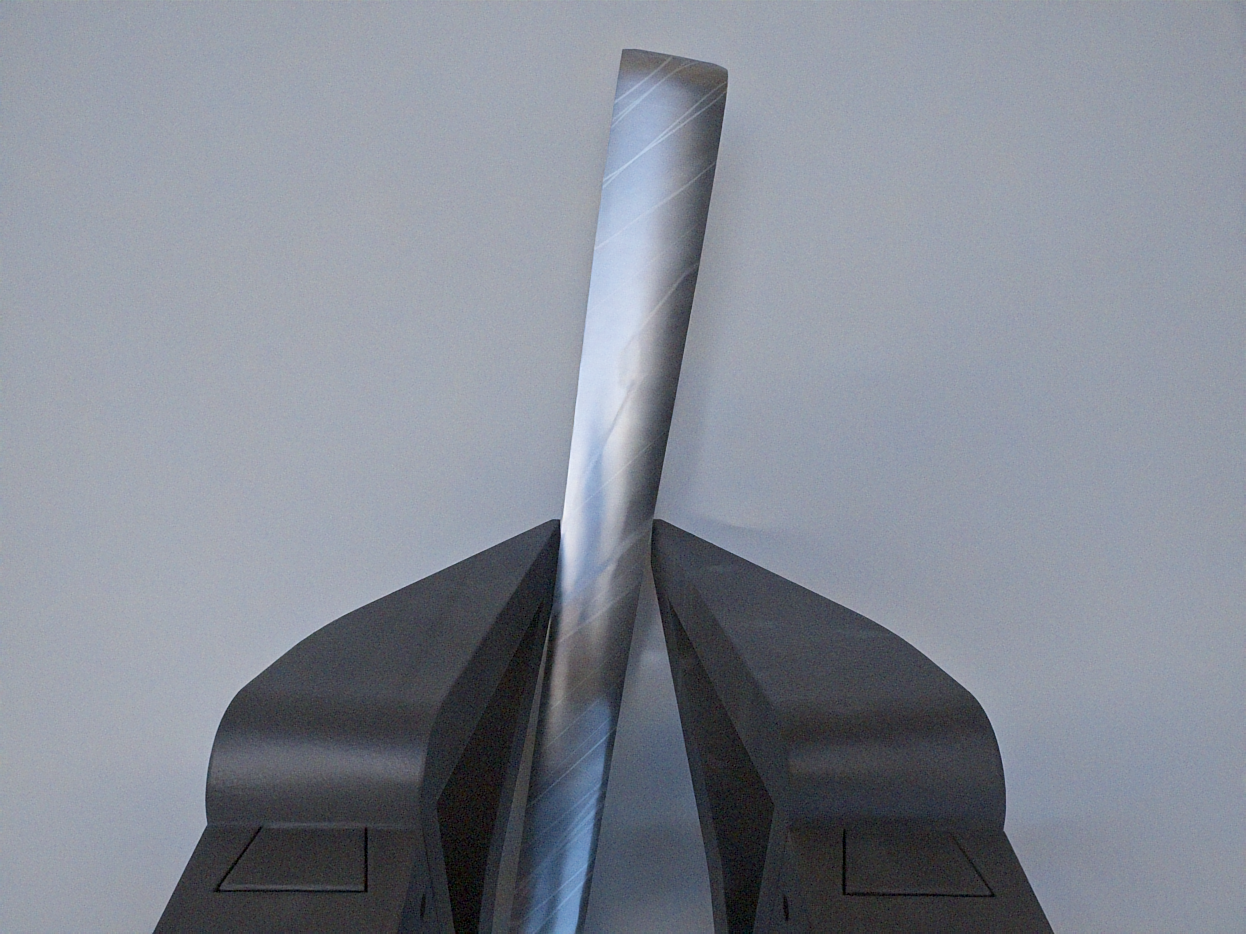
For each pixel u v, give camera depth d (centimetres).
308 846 6.8
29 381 14.9
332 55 16.6
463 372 15.7
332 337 15.6
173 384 15.2
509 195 16.4
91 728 14.1
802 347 16.5
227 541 14.8
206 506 14.9
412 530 15.1
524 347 15.9
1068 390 16.9
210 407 15.2
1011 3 18.3
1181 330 17.4
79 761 14.0
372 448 15.3
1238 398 17.2
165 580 14.6
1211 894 15.4
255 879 6.5
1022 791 15.4
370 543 15.0
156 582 14.6
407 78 16.6
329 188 16.1
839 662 8.1
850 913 6.3
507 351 15.9
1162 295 17.5
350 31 16.7
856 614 9.4
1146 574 16.4
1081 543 16.3
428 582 10.6
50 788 13.9
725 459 15.9
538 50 17.0
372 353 15.6
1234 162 18.2
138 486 14.8
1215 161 18.1
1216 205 17.9
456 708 7.8
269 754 6.9
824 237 16.9
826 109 17.4
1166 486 16.7
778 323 16.5
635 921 14.4
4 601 14.3
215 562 14.7
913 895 6.5
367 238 16.0
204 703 14.3
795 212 17.0
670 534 13.2
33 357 15.0
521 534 13.2
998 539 16.2
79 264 15.4
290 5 16.7
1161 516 16.6
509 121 16.7
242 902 6.4
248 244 15.8
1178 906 15.3
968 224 17.3
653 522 14.2
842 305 16.7
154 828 13.9
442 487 15.3
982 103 17.8
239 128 16.1
